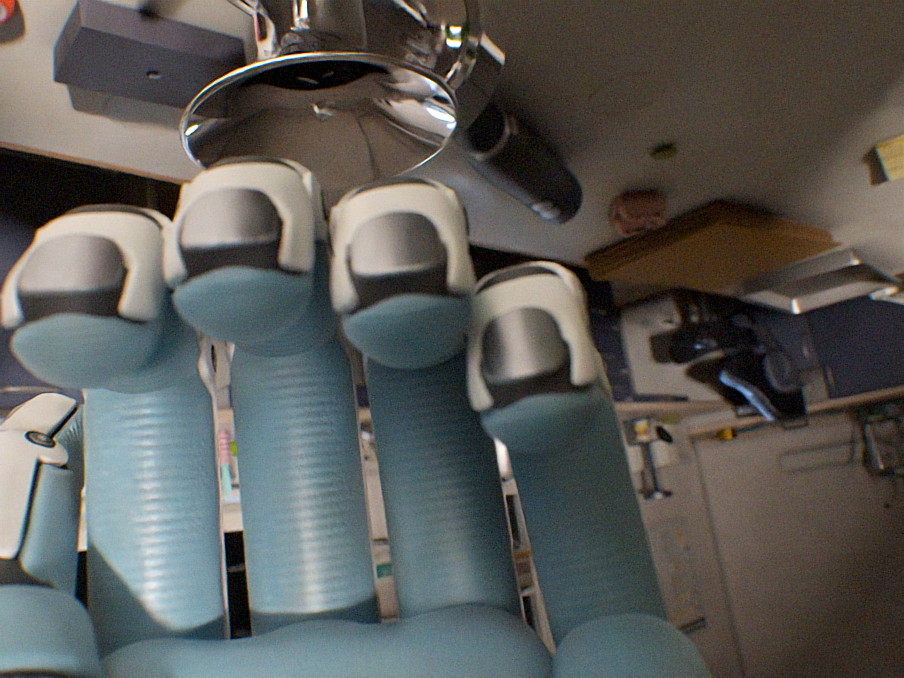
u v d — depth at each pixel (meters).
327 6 0.293
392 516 0.109
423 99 0.303
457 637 0.094
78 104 0.575
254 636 0.109
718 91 0.704
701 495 5.566
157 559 0.102
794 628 5.146
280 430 0.109
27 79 0.538
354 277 0.072
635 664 0.087
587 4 0.551
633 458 4.868
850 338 4.376
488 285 0.090
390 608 3.423
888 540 4.796
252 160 0.091
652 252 1.048
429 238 0.074
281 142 0.330
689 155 0.832
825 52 0.665
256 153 0.326
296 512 0.107
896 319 4.224
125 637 0.100
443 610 0.102
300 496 0.108
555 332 0.075
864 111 0.791
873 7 0.610
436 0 0.360
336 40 0.287
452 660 0.091
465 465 0.107
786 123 0.791
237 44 0.524
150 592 0.101
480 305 0.085
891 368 4.231
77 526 0.107
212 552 0.108
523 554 3.805
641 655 0.089
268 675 0.090
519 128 0.640
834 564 4.998
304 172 0.096
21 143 0.614
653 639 0.092
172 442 0.106
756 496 5.350
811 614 5.079
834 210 1.090
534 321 0.076
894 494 4.785
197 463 0.108
